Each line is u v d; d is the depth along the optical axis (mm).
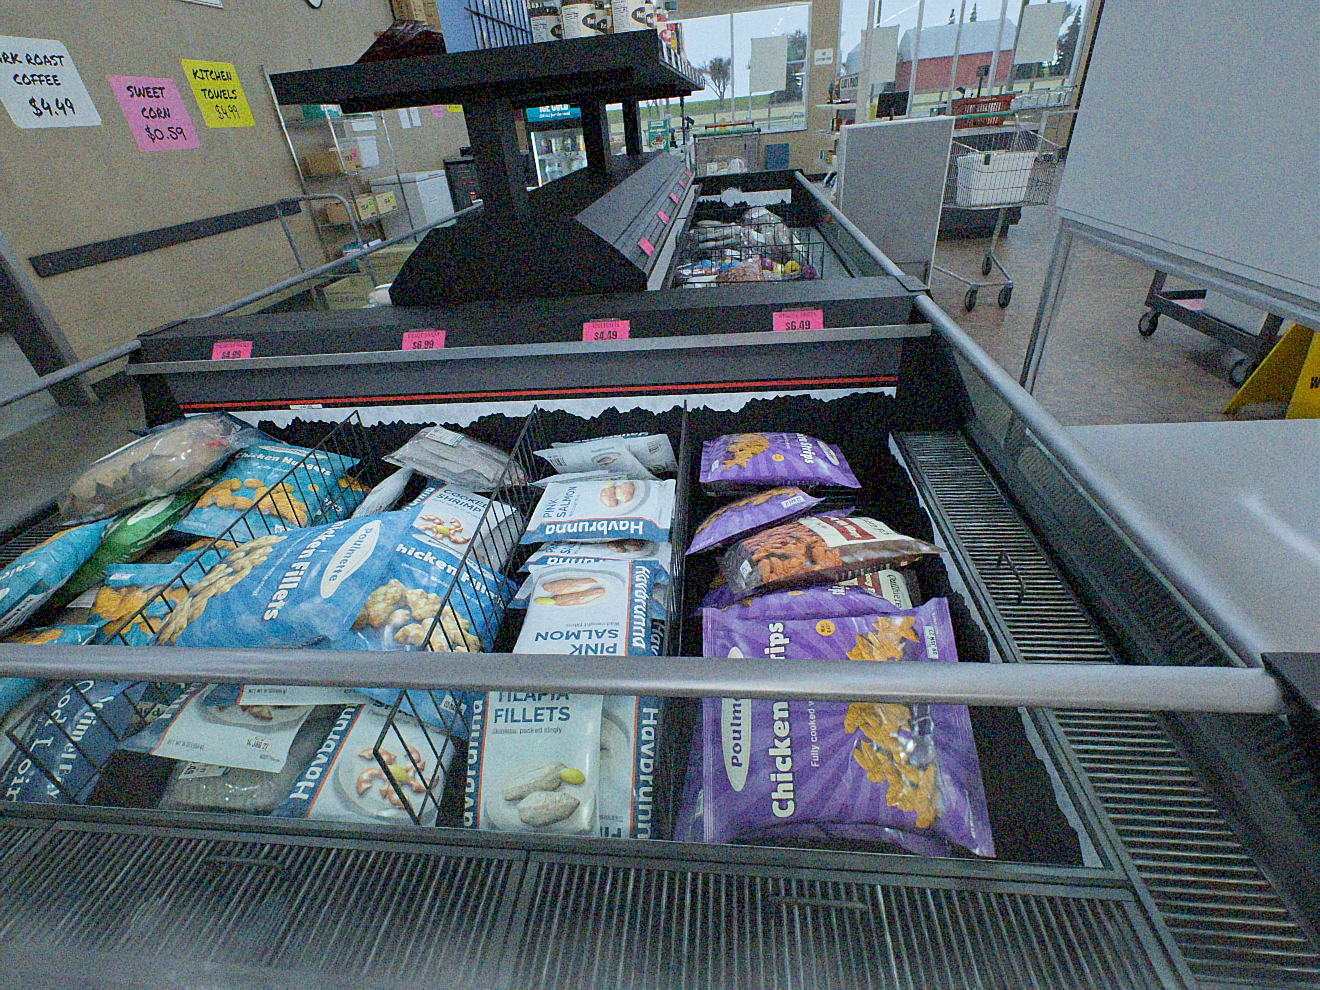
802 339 1163
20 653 506
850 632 649
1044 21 9011
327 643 804
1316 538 1438
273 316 1452
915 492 1126
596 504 1046
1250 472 1687
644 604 817
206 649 492
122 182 3946
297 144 5550
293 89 1157
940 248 5302
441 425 1409
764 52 9556
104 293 3821
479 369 1320
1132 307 3598
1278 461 1720
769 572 788
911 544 779
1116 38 1396
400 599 887
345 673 460
